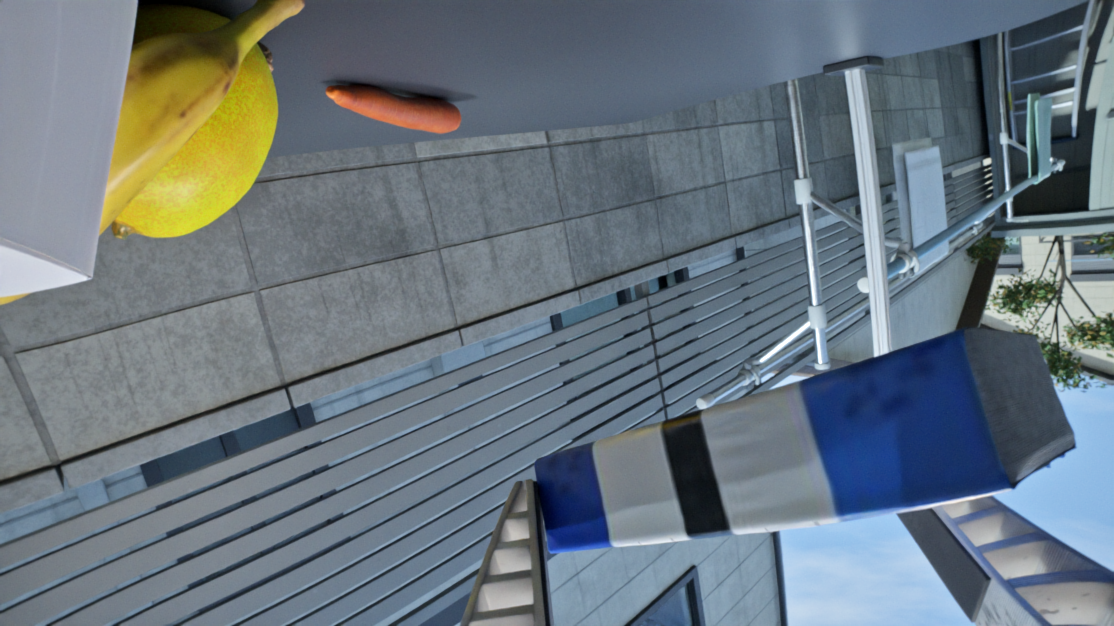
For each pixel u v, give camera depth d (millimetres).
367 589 1343
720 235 2152
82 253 128
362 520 1332
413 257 1357
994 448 80
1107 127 4096
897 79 3306
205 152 203
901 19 493
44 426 919
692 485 120
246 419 1126
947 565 125
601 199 1748
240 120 211
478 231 1469
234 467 1150
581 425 1769
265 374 1158
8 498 889
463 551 1515
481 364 1523
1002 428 81
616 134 1780
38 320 907
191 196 207
